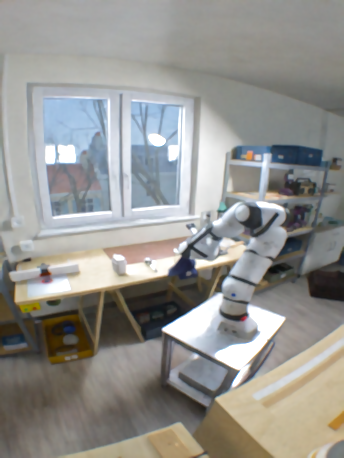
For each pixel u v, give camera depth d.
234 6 0.606
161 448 0.390
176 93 1.572
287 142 2.207
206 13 0.687
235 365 0.792
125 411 1.079
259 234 0.777
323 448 0.243
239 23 0.750
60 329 1.790
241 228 0.926
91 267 1.505
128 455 0.374
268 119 1.985
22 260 1.527
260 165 1.658
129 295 2.158
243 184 2.177
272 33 0.803
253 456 0.332
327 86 1.465
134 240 1.933
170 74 1.454
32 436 0.824
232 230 0.937
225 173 2.006
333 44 0.781
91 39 0.949
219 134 1.843
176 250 1.536
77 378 1.313
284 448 0.289
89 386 1.255
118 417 1.032
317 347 0.589
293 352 1.526
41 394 1.142
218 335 0.972
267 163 1.604
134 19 0.756
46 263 1.535
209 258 1.099
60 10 0.619
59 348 1.569
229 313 0.945
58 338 1.681
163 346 1.068
